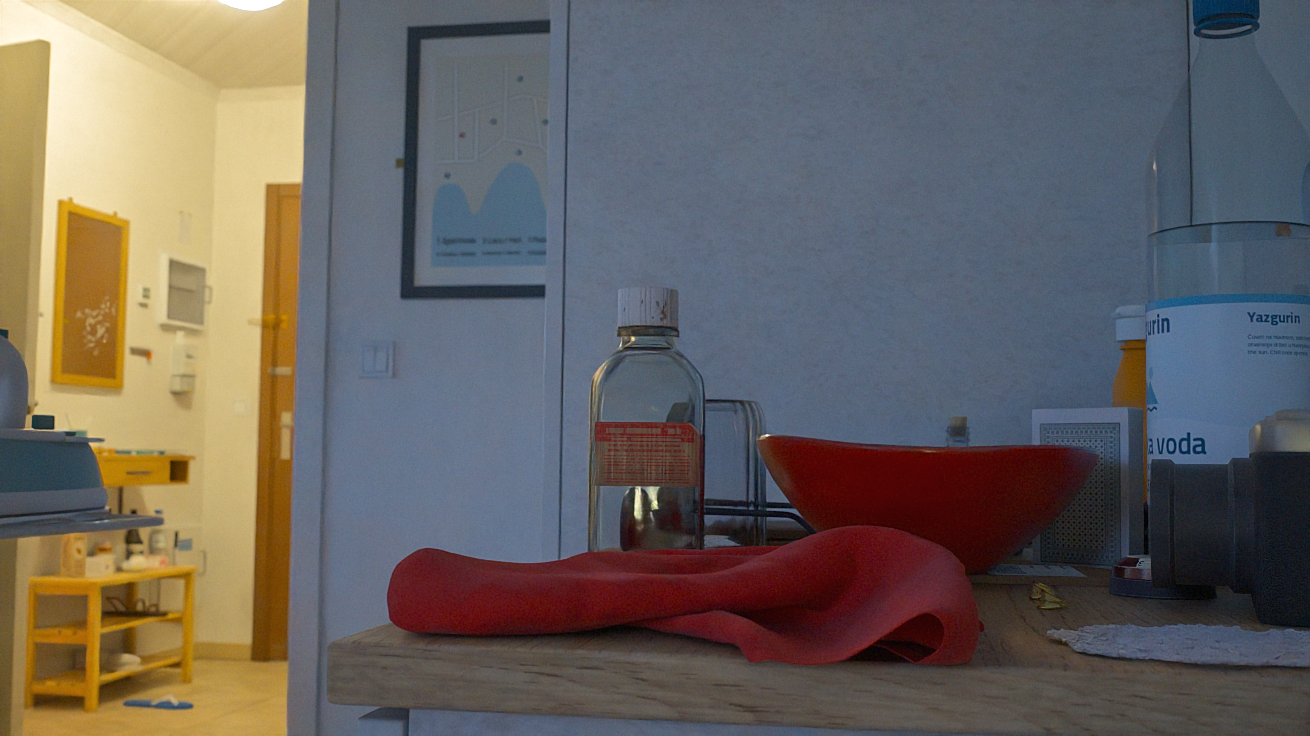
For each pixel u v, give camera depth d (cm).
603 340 132.1
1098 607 60.6
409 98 299.0
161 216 577.5
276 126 618.3
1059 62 126.0
